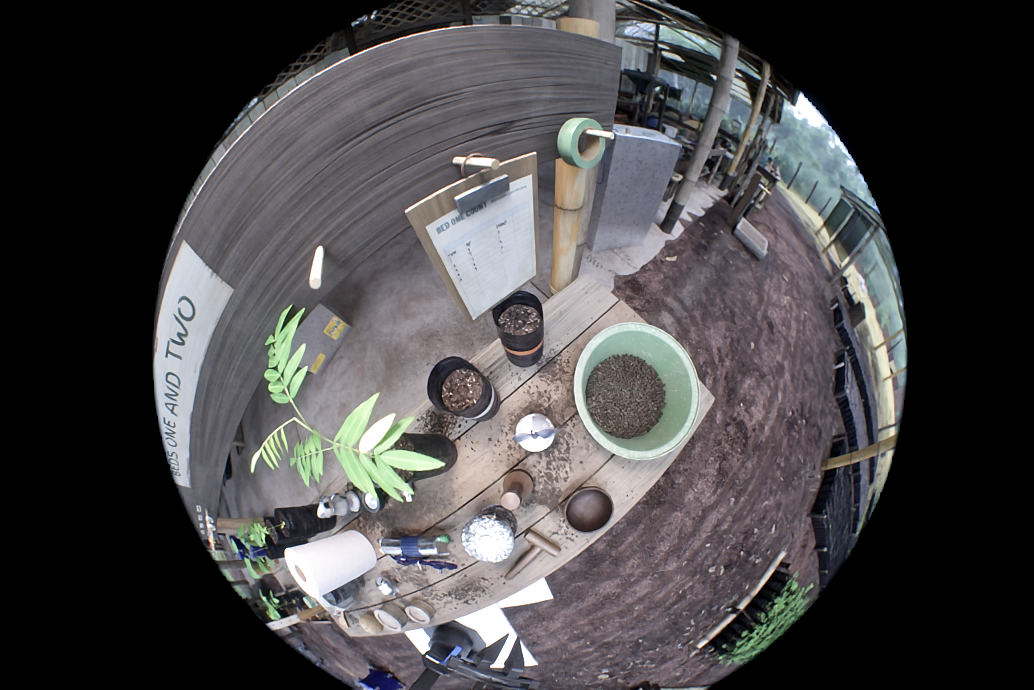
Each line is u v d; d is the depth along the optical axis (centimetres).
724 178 176.3
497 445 45.6
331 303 143.0
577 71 11.9
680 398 41.0
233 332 8.8
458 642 25.7
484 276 28.5
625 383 47.9
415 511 40.1
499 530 30.8
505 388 50.0
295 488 88.8
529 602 69.8
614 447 35.6
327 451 101.1
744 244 150.2
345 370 120.4
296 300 14.5
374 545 35.8
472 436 46.5
